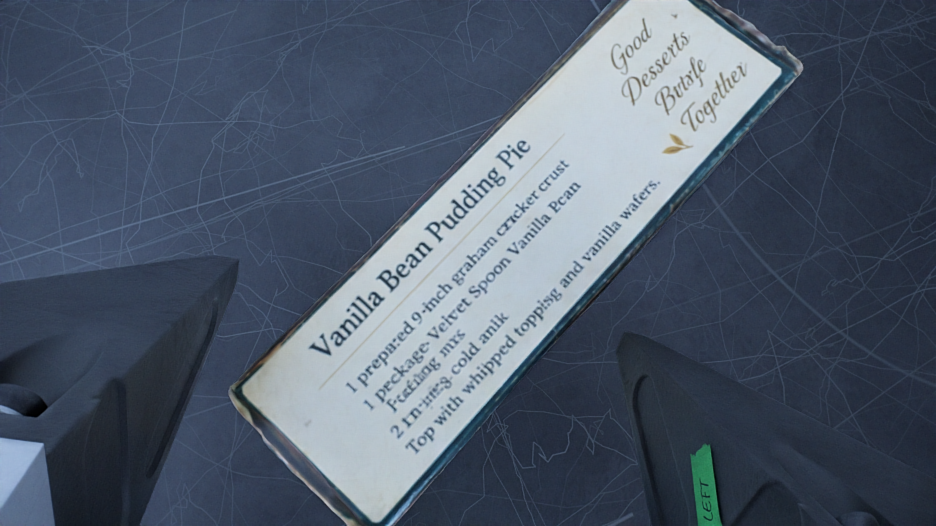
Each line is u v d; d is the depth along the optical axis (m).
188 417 0.230
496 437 0.232
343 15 0.273
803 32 0.277
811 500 0.074
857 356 0.243
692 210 0.255
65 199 0.249
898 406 0.238
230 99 0.262
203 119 0.259
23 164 0.252
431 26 0.272
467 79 0.267
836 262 0.252
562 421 0.234
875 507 0.076
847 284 0.249
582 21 0.275
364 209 0.252
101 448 0.066
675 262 0.250
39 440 0.053
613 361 0.240
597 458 0.231
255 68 0.265
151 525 0.221
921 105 0.269
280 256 0.246
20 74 0.262
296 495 0.225
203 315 0.095
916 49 0.276
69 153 0.254
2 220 0.246
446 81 0.266
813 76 0.272
